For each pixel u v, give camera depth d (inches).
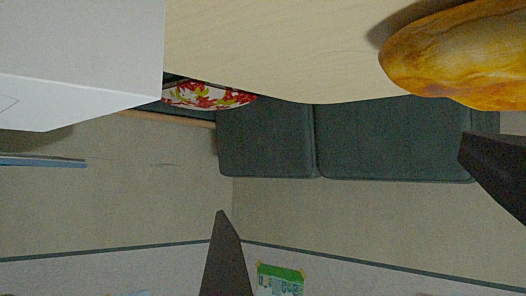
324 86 20.00
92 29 6.68
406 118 59.05
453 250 63.40
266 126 76.62
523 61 9.27
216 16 12.01
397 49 11.57
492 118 56.83
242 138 81.01
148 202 81.89
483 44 9.47
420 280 66.30
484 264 60.51
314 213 80.52
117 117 78.17
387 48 11.97
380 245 71.11
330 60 15.81
